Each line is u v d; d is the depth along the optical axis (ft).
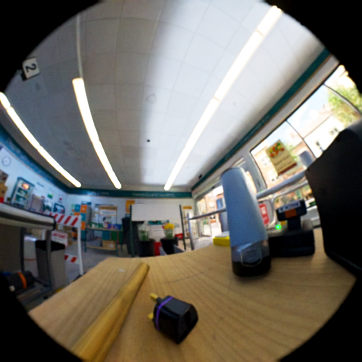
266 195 0.982
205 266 0.592
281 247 0.333
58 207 7.871
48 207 5.758
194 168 14.004
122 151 8.810
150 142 8.554
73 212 10.232
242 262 0.328
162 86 4.064
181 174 15.197
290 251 0.265
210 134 8.370
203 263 0.658
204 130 7.902
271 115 4.879
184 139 8.793
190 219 3.171
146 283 0.387
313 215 2.399
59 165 6.254
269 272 0.251
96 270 0.395
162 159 11.260
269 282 0.188
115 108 4.637
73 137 5.046
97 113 4.372
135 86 3.674
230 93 4.476
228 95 4.659
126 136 7.253
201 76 3.555
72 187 11.603
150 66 2.727
